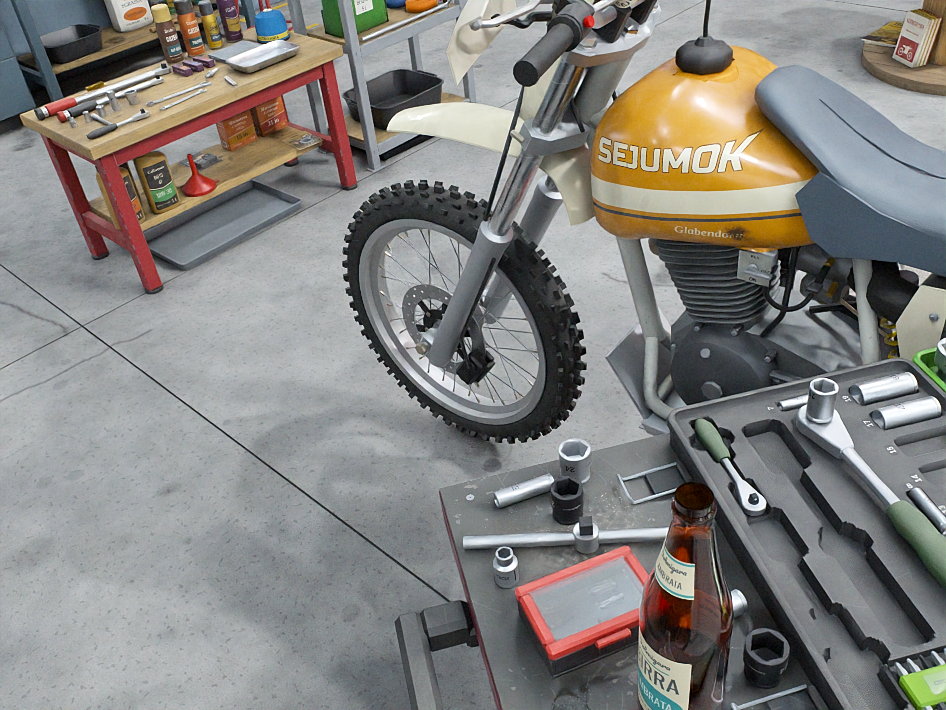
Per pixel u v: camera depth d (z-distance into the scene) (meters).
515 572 0.842
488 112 1.726
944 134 3.442
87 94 3.022
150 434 2.510
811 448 0.913
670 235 1.414
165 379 2.704
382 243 2.138
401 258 3.120
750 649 0.732
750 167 1.301
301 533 2.164
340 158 3.487
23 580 2.134
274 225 3.403
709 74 1.371
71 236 3.492
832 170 1.256
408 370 2.337
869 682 0.724
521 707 0.754
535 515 0.919
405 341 2.339
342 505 2.223
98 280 3.206
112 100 2.921
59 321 3.018
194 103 2.930
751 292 1.505
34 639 1.995
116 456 2.451
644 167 1.347
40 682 1.906
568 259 3.008
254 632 1.952
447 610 0.876
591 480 0.950
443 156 3.726
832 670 0.735
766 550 0.836
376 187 3.564
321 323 2.856
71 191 3.154
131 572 2.120
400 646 0.854
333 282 3.040
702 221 1.363
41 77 4.447
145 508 2.283
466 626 0.866
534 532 0.902
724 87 1.361
